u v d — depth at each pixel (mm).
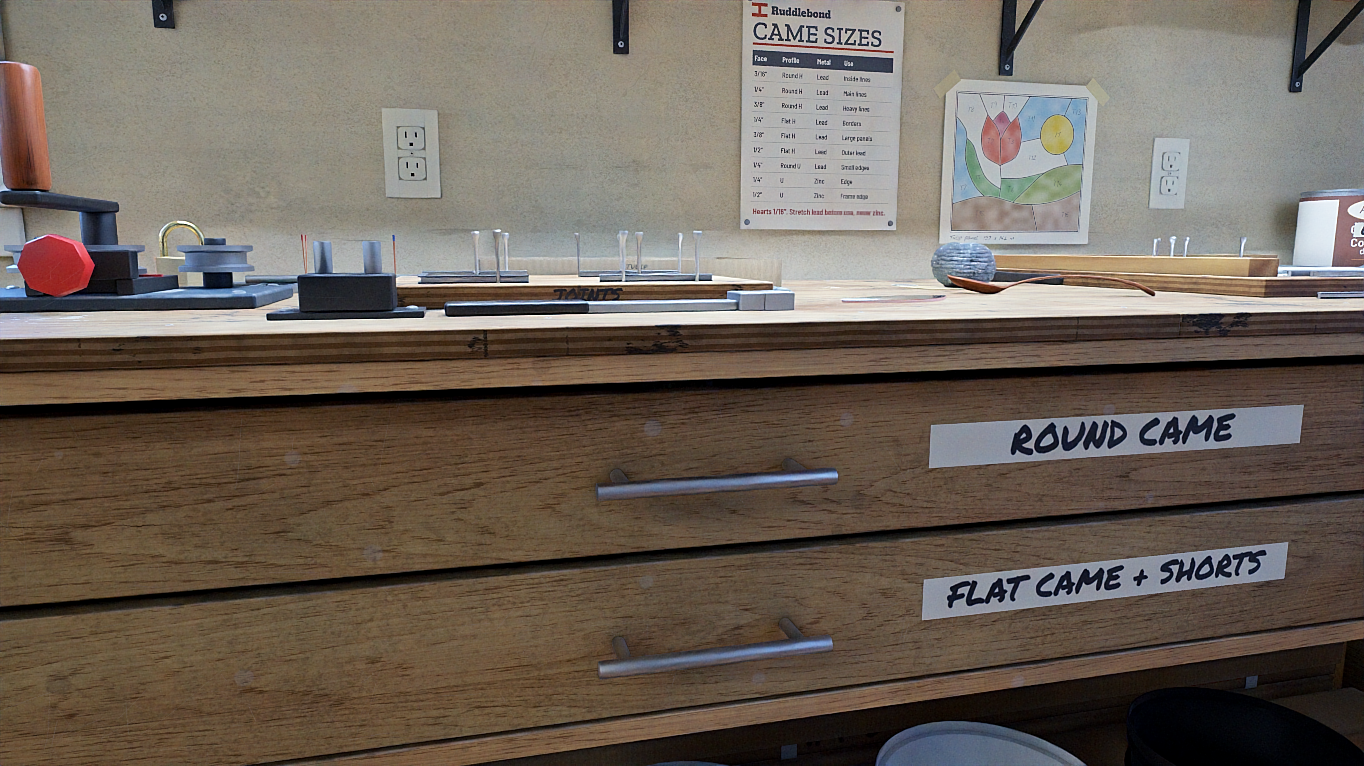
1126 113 1384
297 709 570
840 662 667
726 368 566
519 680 605
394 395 924
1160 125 1403
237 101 1071
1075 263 1106
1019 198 1354
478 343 520
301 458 548
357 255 1132
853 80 1259
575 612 608
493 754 608
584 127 1179
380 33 1100
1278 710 1058
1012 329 610
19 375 467
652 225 1222
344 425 551
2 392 466
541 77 1156
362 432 554
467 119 1141
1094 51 1354
